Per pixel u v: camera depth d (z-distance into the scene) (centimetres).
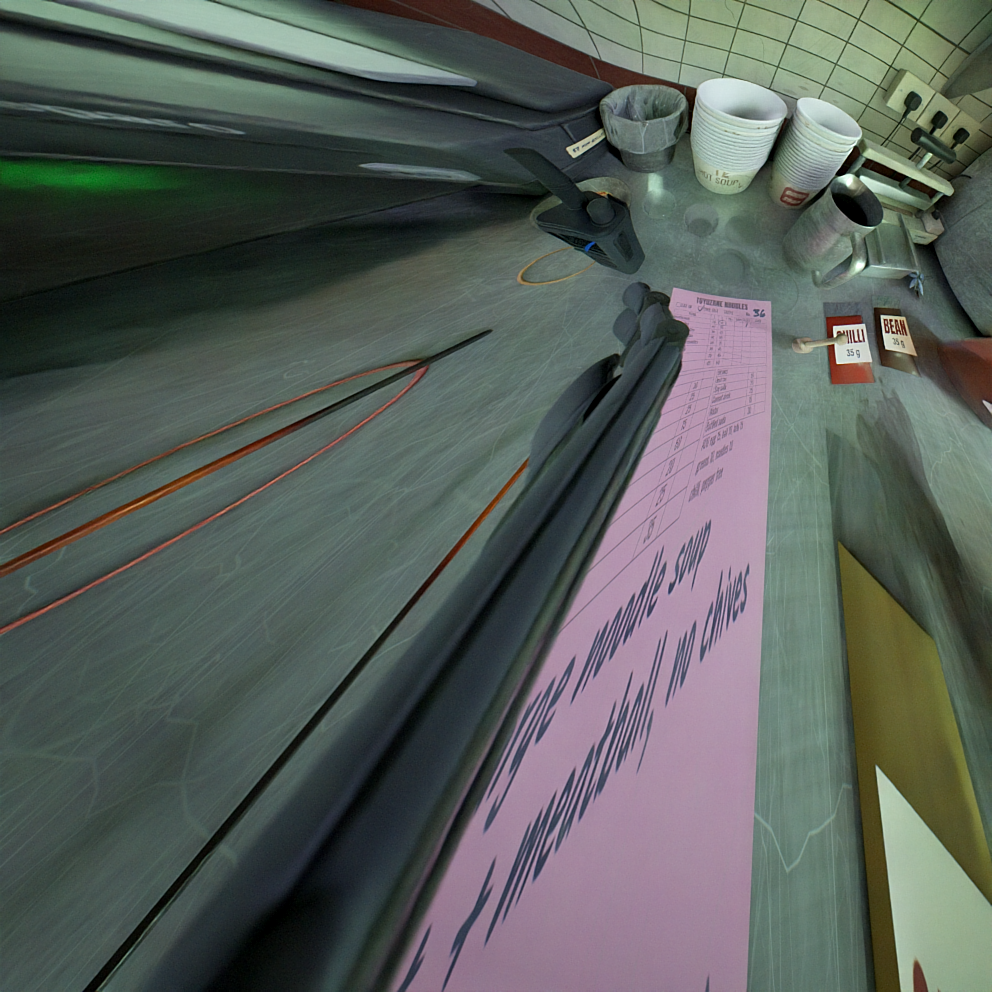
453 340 16.5
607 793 12.9
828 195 24.4
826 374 20.8
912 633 16.4
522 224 21.2
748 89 36.0
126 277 18.1
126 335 16.9
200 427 15.3
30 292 16.0
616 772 13.0
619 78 38.5
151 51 18.6
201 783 12.5
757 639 14.4
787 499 16.1
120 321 17.2
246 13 18.9
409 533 13.8
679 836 13.1
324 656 13.1
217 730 12.8
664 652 13.7
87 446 15.2
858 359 22.2
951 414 23.8
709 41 34.0
